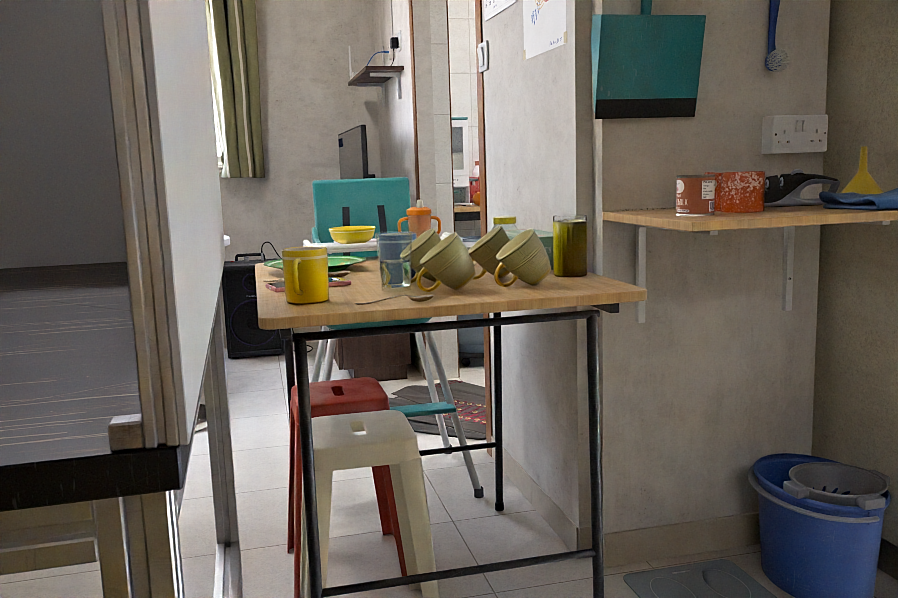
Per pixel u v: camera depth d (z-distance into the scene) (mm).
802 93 1918
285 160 4529
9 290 1241
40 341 842
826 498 1726
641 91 1792
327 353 2344
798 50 1899
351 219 2558
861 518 1684
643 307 1888
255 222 4541
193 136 806
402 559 1919
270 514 2350
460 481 2546
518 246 1528
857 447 1971
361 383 2018
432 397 2711
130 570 521
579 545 2021
